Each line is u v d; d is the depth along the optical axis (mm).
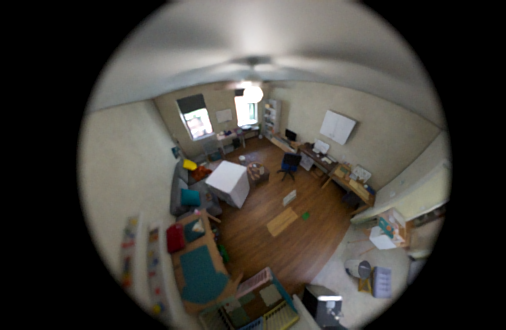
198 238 955
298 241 1517
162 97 1501
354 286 682
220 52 444
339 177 1792
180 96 1801
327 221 1752
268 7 111
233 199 1585
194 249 837
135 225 413
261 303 737
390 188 1007
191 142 2821
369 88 754
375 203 1214
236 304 695
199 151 3215
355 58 298
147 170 975
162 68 364
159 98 1462
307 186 2487
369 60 242
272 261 1272
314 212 1942
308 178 2694
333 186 2449
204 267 706
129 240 304
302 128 2833
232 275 1059
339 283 812
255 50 482
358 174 1709
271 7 111
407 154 737
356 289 628
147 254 423
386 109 847
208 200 1674
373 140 1260
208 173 2179
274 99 3266
